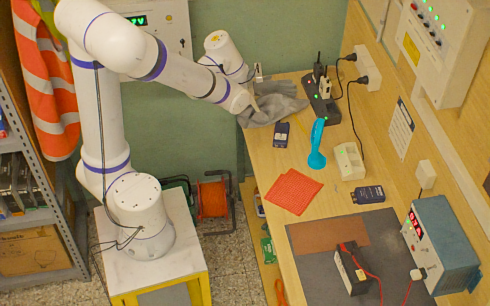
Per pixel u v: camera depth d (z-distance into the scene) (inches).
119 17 57.78
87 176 74.28
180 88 66.93
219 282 110.75
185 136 110.72
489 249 60.13
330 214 80.33
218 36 79.27
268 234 109.88
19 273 106.45
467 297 66.64
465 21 52.72
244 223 119.75
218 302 108.01
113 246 79.38
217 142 113.94
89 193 117.98
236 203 123.12
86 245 111.67
